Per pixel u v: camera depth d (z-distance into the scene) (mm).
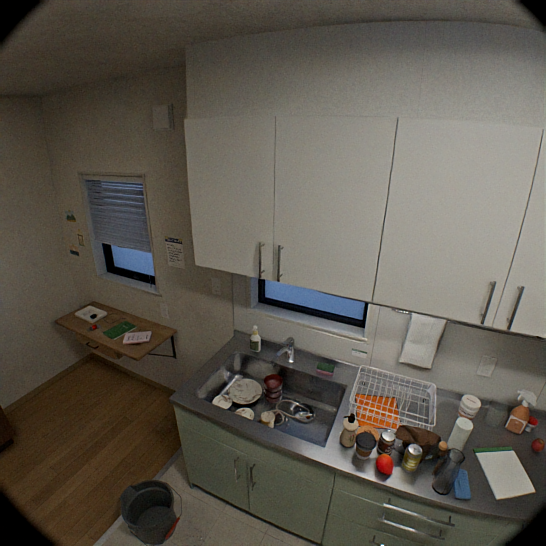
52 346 2685
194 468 1789
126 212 2236
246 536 1658
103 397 2621
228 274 1980
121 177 2099
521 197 921
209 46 1203
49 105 2179
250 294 1953
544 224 915
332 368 1797
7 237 2191
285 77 1129
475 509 1042
